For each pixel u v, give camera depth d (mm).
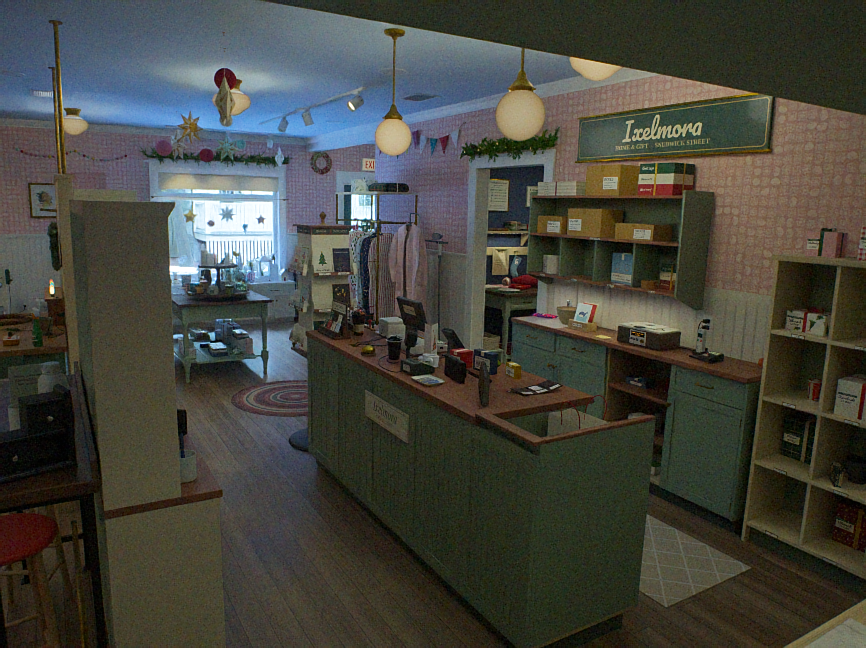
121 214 1737
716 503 3553
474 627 2684
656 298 4251
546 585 2391
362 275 7012
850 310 3017
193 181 8962
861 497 2911
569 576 2448
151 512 1908
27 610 2699
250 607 2779
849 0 185
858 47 236
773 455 3413
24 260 8069
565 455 2328
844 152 3174
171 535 1949
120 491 1853
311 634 2614
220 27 3544
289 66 4537
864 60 255
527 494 2309
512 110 2588
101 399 1787
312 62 4395
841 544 3174
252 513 3633
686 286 3839
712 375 3518
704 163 3870
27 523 2137
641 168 4001
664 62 272
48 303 4316
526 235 7318
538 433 2735
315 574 3046
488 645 2573
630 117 4306
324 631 2635
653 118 4143
